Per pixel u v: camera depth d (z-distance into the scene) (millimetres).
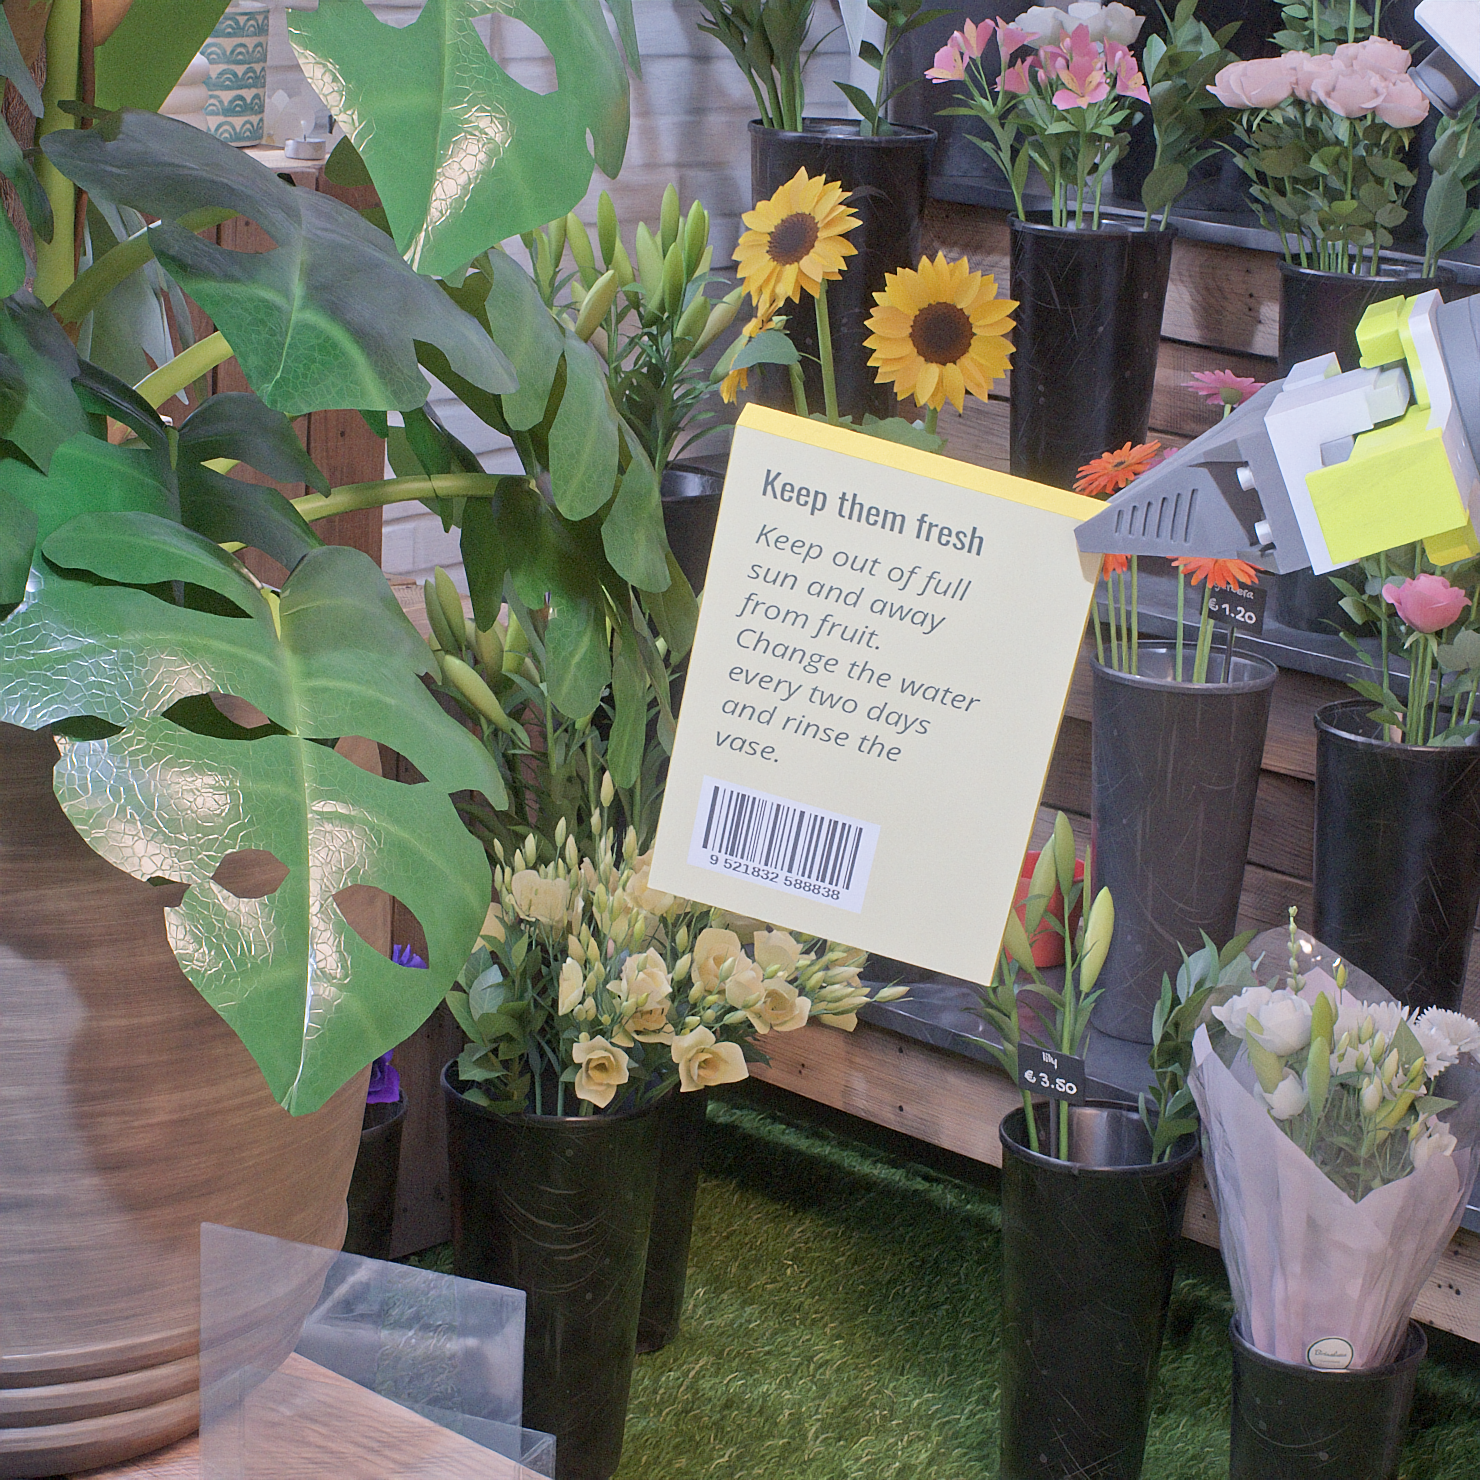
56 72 1351
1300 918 3831
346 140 1472
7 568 1181
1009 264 4290
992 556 984
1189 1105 3414
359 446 3575
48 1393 1351
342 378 1124
